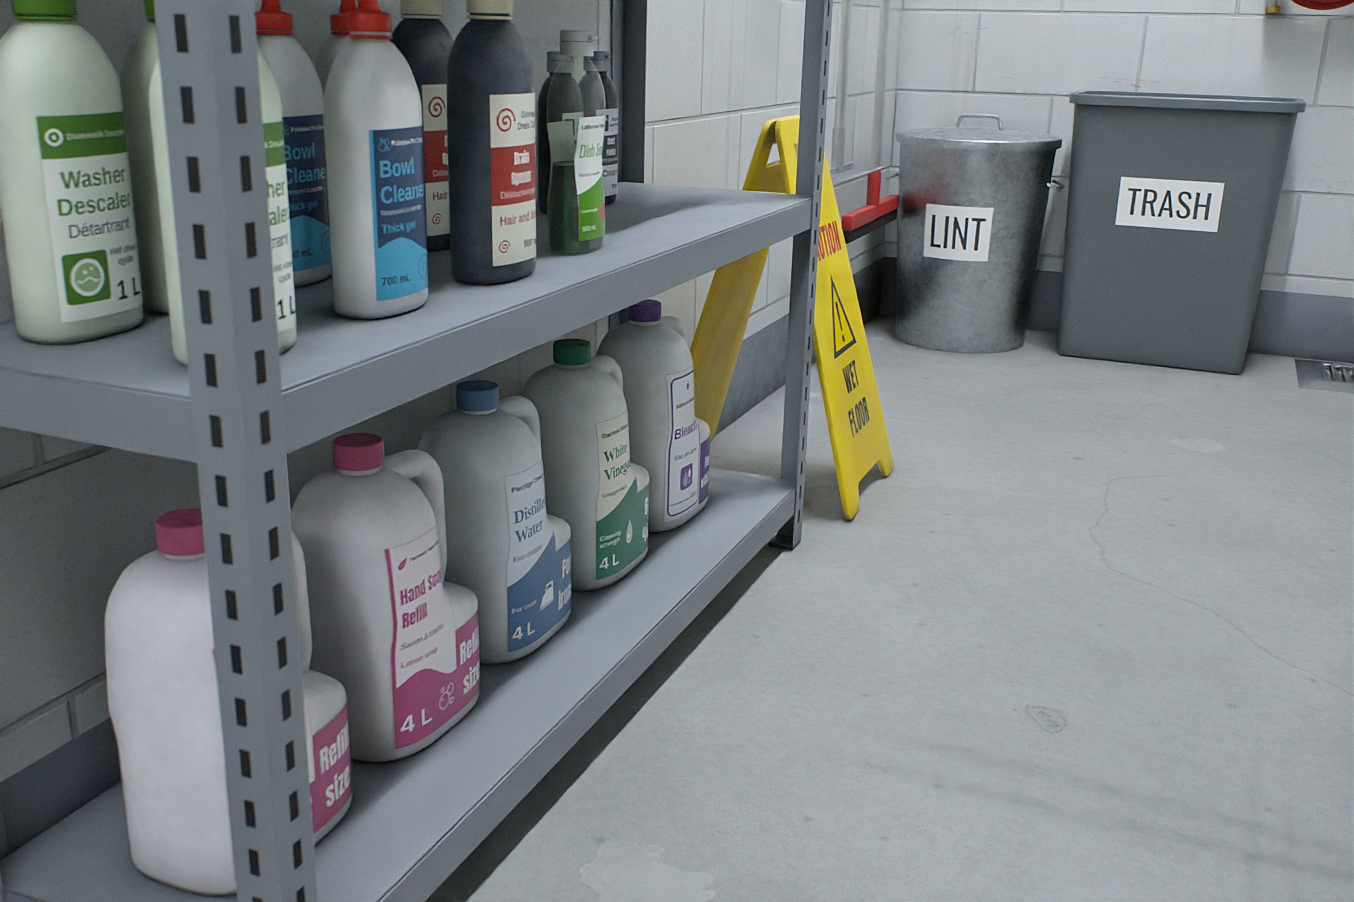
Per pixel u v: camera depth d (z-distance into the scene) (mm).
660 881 1185
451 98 1096
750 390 2644
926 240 3132
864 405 2196
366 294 985
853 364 2168
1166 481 2289
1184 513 2136
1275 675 1597
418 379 942
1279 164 2858
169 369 844
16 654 1028
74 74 863
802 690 1534
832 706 1499
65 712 1083
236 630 818
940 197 3076
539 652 1395
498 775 1165
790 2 2534
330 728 1050
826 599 1782
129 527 1120
